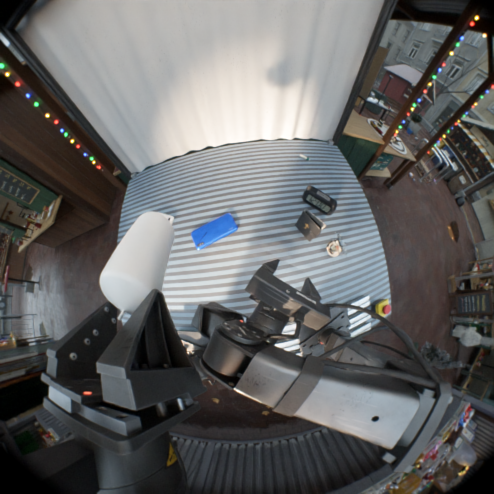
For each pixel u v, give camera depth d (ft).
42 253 4.703
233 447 1.652
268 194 2.004
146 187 2.141
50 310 3.223
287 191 2.015
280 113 1.823
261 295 0.641
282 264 1.735
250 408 2.832
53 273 4.194
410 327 3.261
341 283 1.633
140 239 0.443
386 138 2.498
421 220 4.857
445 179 6.123
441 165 6.137
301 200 1.972
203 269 1.734
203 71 0.974
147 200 2.056
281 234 1.839
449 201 5.443
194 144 2.198
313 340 1.283
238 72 1.082
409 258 4.299
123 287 0.300
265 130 2.171
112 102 0.826
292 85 1.311
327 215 1.857
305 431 2.098
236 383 0.343
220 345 0.405
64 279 4.147
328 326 1.322
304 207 1.940
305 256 1.753
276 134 2.250
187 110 1.507
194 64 0.849
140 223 0.520
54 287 3.872
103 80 0.488
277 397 0.259
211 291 1.657
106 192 4.906
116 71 0.493
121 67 0.488
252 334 0.492
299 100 1.546
